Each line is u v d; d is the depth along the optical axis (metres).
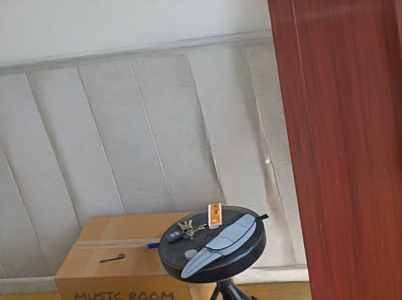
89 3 3.448
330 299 3.427
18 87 3.684
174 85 3.520
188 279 3.262
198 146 3.628
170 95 3.545
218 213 3.423
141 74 3.529
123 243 3.681
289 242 3.753
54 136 3.760
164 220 3.745
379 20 3.128
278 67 3.264
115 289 3.550
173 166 3.701
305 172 3.332
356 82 3.201
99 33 3.500
